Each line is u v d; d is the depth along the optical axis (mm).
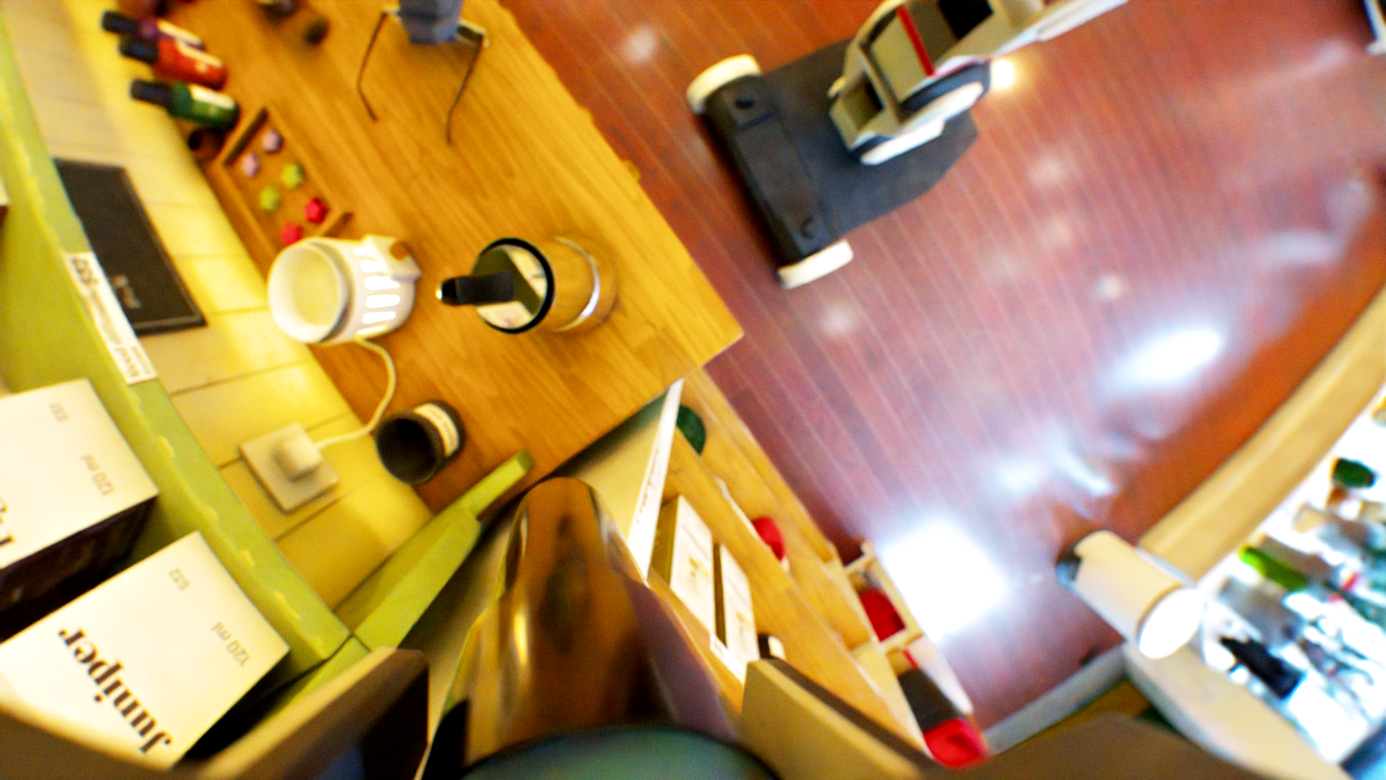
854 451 1443
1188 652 1363
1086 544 1458
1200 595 1175
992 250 1283
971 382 1377
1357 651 666
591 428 552
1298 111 1057
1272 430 1307
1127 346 1322
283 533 385
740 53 1193
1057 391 1369
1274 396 1323
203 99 413
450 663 295
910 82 615
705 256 1329
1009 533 1491
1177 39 1064
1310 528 989
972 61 552
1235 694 1108
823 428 1430
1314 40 972
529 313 348
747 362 1394
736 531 630
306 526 412
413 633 428
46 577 123
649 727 51
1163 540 1397
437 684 275
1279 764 832
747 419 1433
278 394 466
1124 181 1200
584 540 135
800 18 1160
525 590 93
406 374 547
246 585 177
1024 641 1601
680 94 1227
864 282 1326
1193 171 1167
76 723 90
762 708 75
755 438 1445
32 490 116
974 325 1337
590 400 544
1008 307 1318
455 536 325
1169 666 1384
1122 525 1472
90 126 345
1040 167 1215
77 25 349
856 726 54
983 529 1490
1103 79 1130
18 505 108
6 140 130
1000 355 1353
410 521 545
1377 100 976
